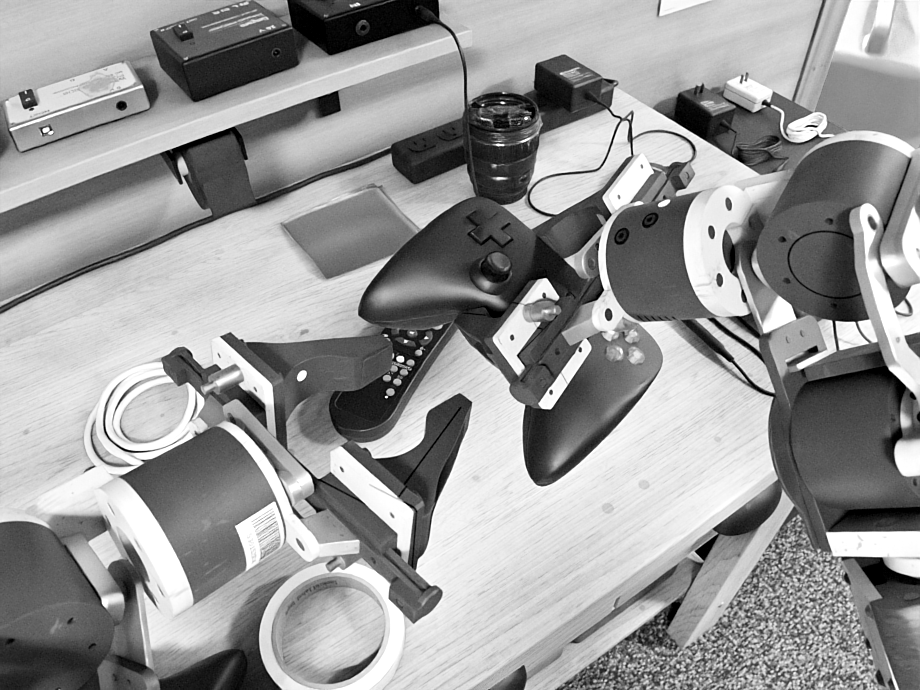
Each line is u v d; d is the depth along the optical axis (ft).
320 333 2.280
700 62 3.827
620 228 1.050
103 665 0.875
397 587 0.838
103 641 0.788
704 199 0.956
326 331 2.285
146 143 1.899
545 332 1.060
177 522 0.801
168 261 2.546
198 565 0.810
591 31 3.248
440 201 2.723
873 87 5.985
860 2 6.001
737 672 4.161
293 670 1.581
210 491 0.833
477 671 1.569
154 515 0.793
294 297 2.395
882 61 5.838
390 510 0.864
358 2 2.137
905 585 0.815
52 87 1.945
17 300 2.409
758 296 0.971
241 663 1.520
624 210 1.084
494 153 2.488
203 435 0.903
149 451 1.994
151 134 1.902
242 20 2.070
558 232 1.361
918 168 0.788
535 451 1.215
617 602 2.155
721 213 0.967
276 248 2.570
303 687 1.497
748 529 2.167
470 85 3.062
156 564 0.777
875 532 0.850
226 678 1.463
